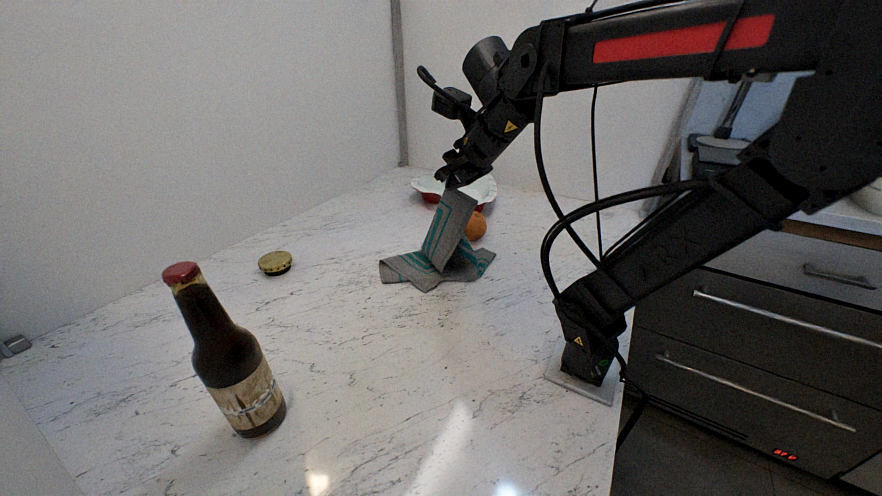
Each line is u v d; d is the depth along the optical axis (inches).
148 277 24.71
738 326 37.87
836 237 29.87
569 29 12.09
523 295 23.85
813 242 30.87
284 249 29.03
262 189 30.54
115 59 19.91
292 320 21.74
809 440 39.81
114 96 20.33
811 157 7.73
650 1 11.65
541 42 12.92
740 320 37.45
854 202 30.64
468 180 19.43
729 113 44.96
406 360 19.05
